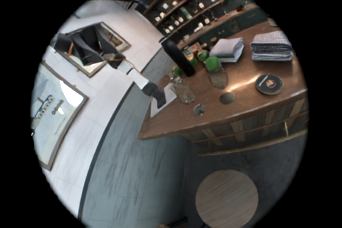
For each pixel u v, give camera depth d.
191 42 1.416
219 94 0.326
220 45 0.381
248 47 0.318
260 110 0.202
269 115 0.462
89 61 0.187
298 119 0.380
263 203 0.378
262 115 0.479
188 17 1.278
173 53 0.444
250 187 0.248
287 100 0.141
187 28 1.565
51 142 0.271
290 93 0.130
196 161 1.162
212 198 0.328
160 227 0.500
